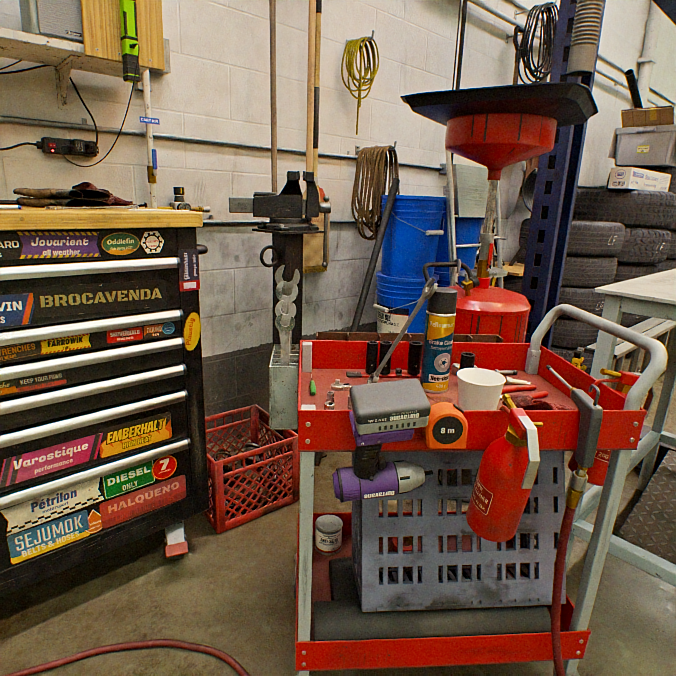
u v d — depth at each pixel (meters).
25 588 1.326
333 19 2.075
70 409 1.121
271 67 1.801
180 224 1.166
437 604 0.962
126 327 1.145
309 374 1.157
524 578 0.981
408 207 2.122
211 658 1.148
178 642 1.168
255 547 1.529
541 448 0.834
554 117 1.545
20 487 1.090
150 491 1.314
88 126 1.529
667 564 1.134
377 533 0.963
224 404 2.169
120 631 1.209
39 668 1.085
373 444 0.735
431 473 0.837
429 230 2.144
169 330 1.243
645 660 1.172
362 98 2.167
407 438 0.738
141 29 1.347
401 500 0.970
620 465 0.861
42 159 1.483
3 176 1.426
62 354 1.095
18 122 1.405
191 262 1.240
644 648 1.205
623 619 1.293
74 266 1.039
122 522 1.279
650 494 1.722
